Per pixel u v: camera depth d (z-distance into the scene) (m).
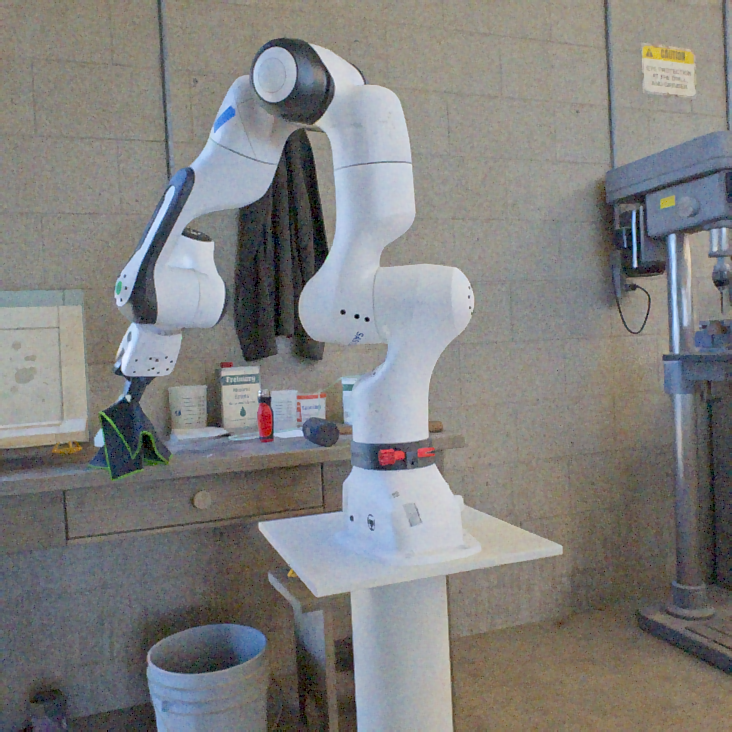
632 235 2.309
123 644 1.931
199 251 1.165
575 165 2.415
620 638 2.216
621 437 2.499
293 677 2.066
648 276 2.396
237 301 1.978
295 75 0.901
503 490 2.336
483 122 2.291
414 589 0.959
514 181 2.334
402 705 0.961
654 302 2.541
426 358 0.967
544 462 2.389
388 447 0.959
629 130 2.492
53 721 1.646
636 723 1.727
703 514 2.634
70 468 1.369
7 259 1.819
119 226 1.912
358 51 2.141
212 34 1.990
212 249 1.193
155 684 1.569
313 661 1.696
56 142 1.856
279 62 0.901
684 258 2.184
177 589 1.979
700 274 2.613
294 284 2.008
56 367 1.787
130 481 1.348
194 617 1.997
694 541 2.214
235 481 1.463
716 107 2.628
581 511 2.445
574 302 2.422
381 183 0.934
